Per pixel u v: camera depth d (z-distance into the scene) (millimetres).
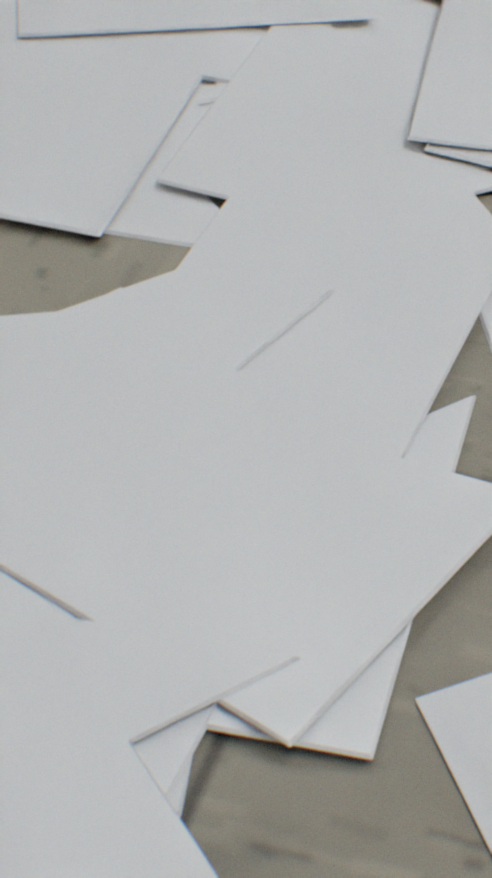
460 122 475
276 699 338
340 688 341
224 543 365
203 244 436
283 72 493
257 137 471
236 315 416
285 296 421
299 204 452
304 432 389
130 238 444
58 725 330
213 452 383
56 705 334
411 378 405
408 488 379
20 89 481
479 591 367
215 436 387
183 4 513
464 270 434
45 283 430
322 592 357
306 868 319
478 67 495
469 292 428
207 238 437
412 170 466
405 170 465
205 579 358
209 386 398
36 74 486
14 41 497
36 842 313
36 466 378
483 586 368
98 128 470
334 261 434
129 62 494
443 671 352
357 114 482
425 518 373
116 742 328
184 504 372
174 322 413
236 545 365
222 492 375
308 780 332
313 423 391
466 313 422
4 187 450
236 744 337
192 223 448
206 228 440
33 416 389
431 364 409
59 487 374
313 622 351
